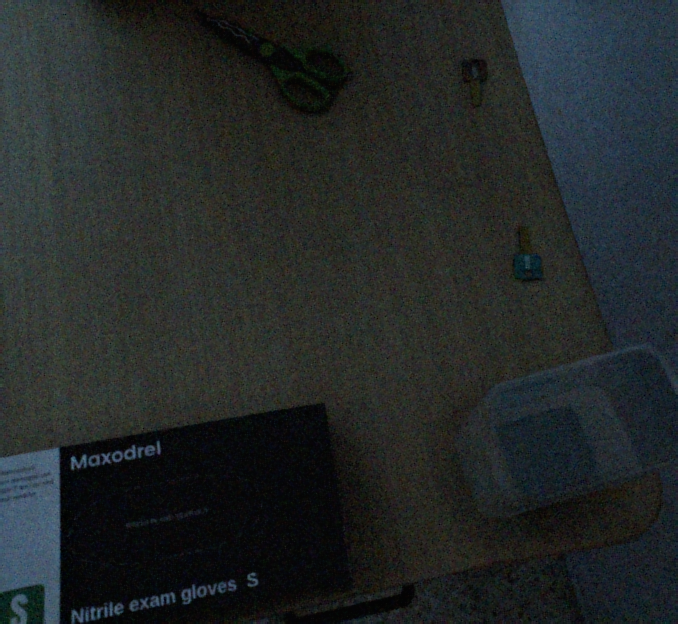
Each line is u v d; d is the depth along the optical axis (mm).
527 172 704
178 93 729
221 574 517
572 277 668
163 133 713
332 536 525
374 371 636
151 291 659
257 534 525
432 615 1317
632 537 597
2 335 644
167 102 725
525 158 709
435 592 1330
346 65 742
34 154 703
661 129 784
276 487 536
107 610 509
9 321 648
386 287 663
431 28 758
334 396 629
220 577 516
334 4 766
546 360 642
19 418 620
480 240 679
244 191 694
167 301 656
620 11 828
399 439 617
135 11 759
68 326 647
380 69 741
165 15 758
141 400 626
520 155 710
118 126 715
